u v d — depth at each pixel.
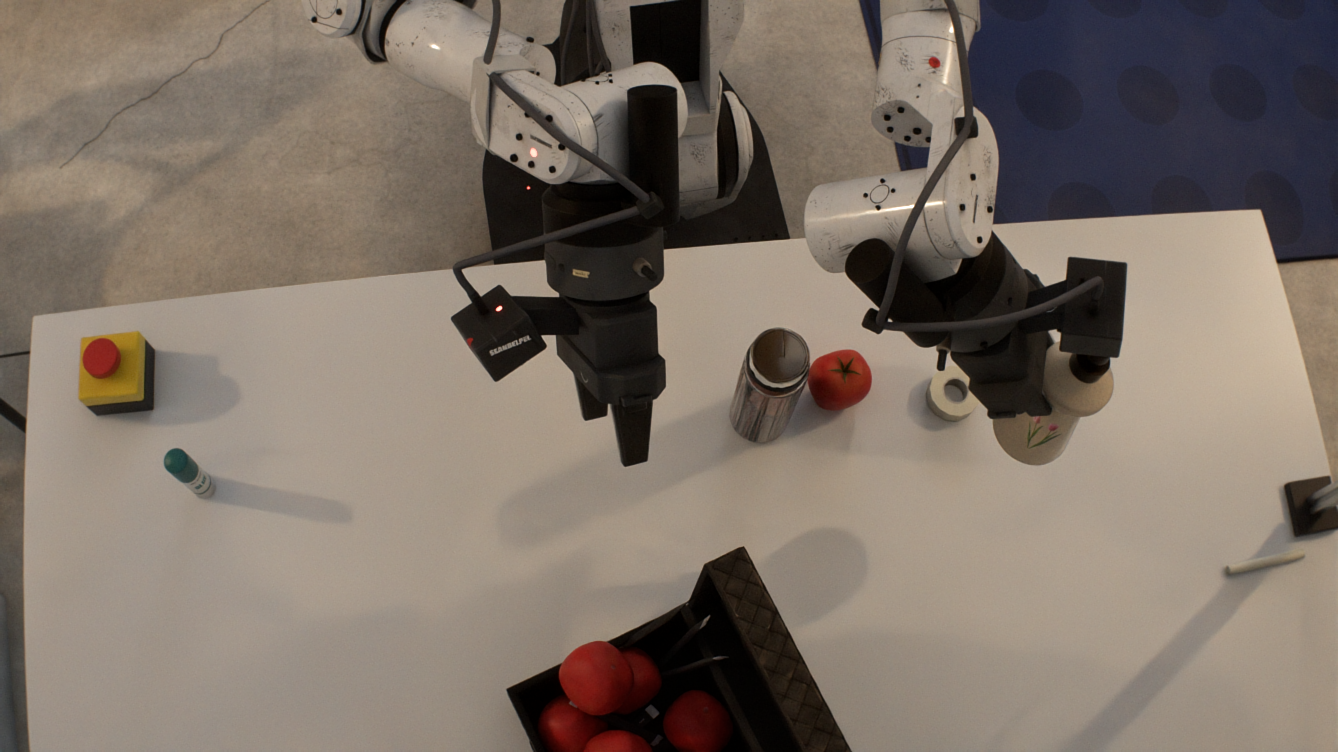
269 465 1.238
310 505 1.227
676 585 1.218
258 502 1.225
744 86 2.259
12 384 2.009
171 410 1.251
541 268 1.321
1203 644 1.218
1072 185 2.209
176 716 1.149
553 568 1.218
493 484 1.243
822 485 1.258
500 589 1.209
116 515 1.211
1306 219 2.223
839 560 1.233
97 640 1.168
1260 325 1.341
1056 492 1.266
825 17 2.320
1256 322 1.342
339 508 1.227
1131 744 1.181
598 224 0.882
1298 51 2.342
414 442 1.253
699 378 1.289
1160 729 1.187
